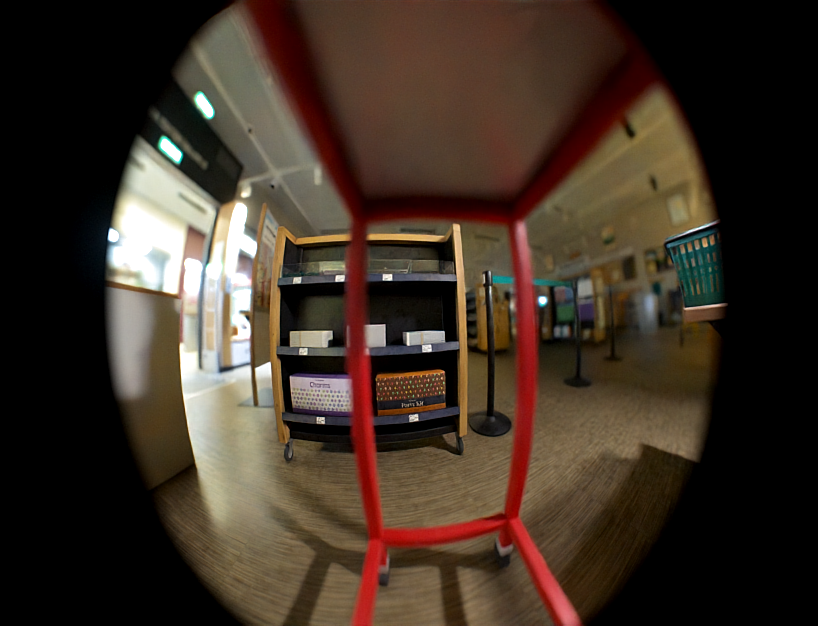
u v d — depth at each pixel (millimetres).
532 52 74
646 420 407
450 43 85
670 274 1725
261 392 1340
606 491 280
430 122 169
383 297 994
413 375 826
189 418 525
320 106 117
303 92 92
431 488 596
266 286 1415
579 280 2833
